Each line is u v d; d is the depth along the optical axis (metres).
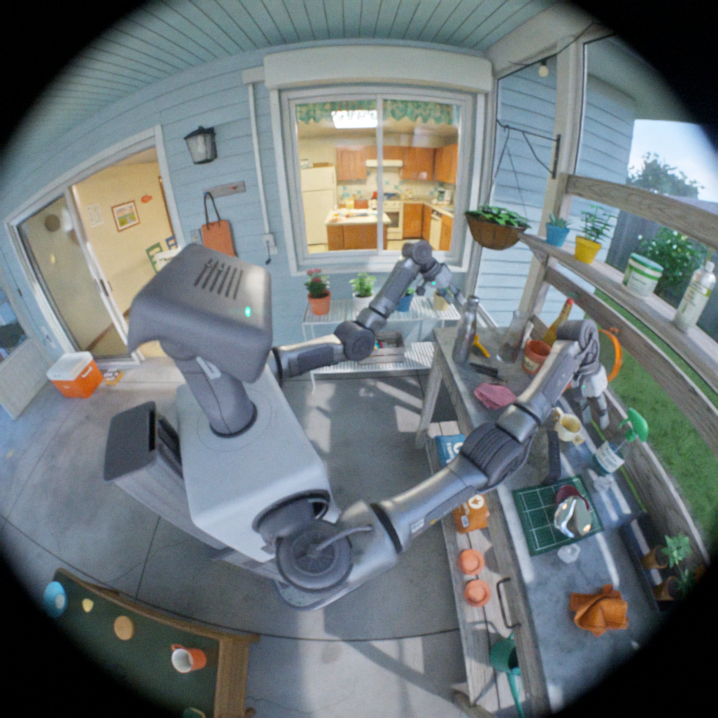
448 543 0.992
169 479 0.297
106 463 0.249
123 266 3.328
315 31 0.811
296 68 0.937
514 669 0.427
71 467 1.348
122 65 0.578
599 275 0.528
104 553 0.932
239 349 0.210
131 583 0.847
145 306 0.164
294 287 1.962
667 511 0.340
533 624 0.303
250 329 0.212
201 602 0.869
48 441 1.490
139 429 0.300
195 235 1.622
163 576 0.934
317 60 0.915
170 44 0.597
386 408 1.945
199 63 0.889
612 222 1.546
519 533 0.468
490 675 0.494
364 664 0.698
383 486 1.460
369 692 0.585
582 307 0.737
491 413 0.760
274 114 1.155
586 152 1.239
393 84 1.115
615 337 0.577
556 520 0.454
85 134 0.978
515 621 0.369
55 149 0.947
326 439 1.742
